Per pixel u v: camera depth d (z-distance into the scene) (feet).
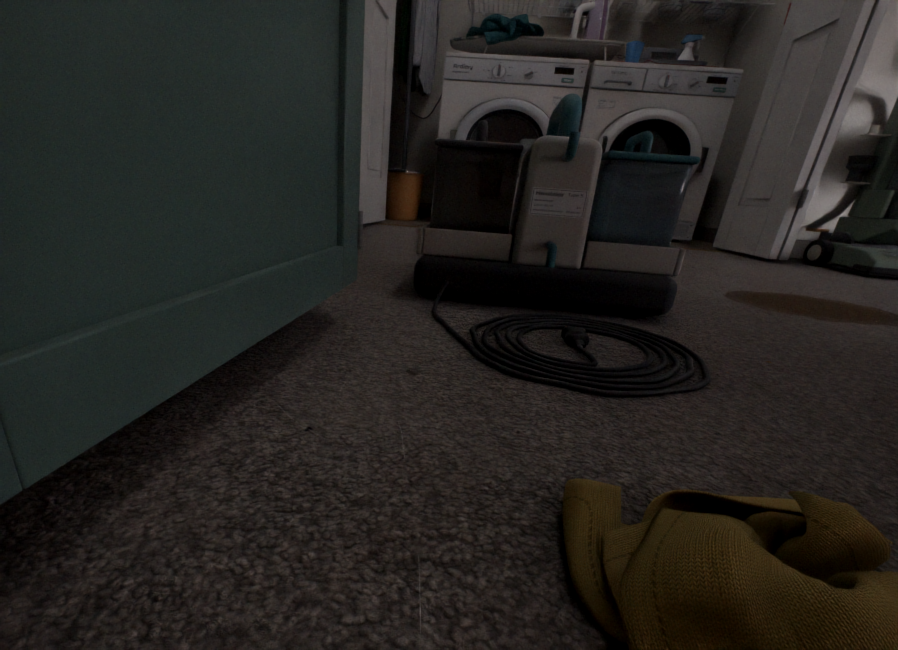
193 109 0.728
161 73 0.651
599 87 6.288
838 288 3.517
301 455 0.856
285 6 0.973
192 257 0.775
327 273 1.399
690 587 0.488
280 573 0.597
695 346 1.733
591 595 0.569
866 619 0.424
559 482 0.834
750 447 1.012
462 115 6.581
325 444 0.898
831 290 3.389
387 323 1.724
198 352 0.790
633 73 6.190
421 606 0.565
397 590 0.585
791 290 3.245
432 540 0.673
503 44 6.678
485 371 1.330
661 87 6.208
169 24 0.653
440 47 8.354
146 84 0.626
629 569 0.547
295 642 0.509
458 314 1.928
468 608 0.567
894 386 1.467
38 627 0.504
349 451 0.881
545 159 1.868
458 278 2.036
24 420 0.492
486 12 8.064
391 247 3.903
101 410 0.595
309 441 0.904
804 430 1.114
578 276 1.996
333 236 1.477
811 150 4.594
